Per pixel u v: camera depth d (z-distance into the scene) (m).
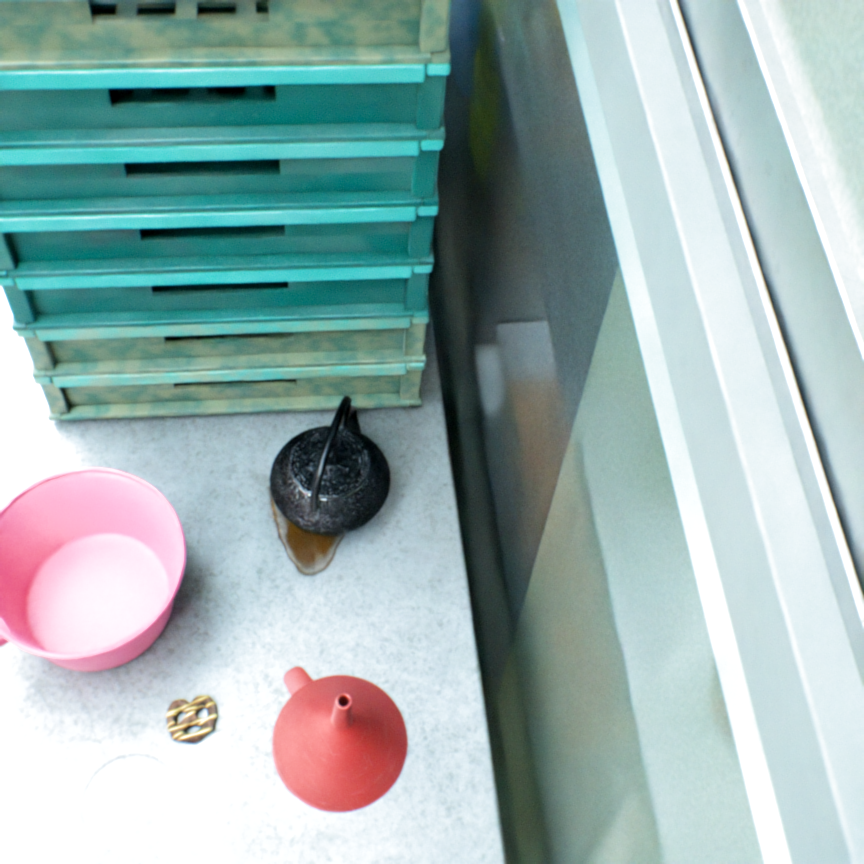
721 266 0.524
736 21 0.521
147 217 1.024
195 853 1.068
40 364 1.193
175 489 1.249
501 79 1.402
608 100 0.633
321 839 1.080
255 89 0.986
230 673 1.153
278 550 1.220
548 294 1.342
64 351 1.197
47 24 0.870
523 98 1.221
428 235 1.077
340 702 1.035
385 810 1.095
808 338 0.470
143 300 1.139
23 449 1.264
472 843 1.084
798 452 0.472
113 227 1.031
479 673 1.166
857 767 0.416
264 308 1.160
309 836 1.080
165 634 1.169
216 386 1.270
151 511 1.162
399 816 1.093
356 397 1.296
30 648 1.058
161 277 1.092
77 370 1.205
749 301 0.512
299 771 1.087
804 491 0.469
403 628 1.184
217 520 1.233
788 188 0.479
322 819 1.088
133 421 1.287
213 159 0.974
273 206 1.025
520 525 2.067
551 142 1.201
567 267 1.309
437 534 1.238
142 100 0.973
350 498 1.191
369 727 1.081
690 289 0.523
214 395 1.280
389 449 1.286
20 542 1.156
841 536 0.444
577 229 1.306
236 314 1.155
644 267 0.589
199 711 1.133
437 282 2.521
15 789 1.088
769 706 0.464
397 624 1.186
